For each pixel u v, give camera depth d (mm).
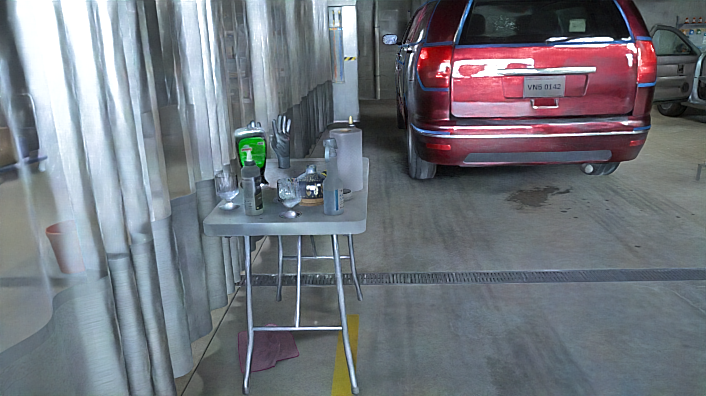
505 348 2270
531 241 3418
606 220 3748
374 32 11012
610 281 2840
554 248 3296
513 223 3750
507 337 2351
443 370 2135
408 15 10415
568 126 3921
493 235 3541
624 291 2725
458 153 4062
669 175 4837
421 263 3144
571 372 2093
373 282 2925
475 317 2527
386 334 2408
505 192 4481
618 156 4044
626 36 3823
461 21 3898
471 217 3900
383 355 2250
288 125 2409
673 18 10709
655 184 4572
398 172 5246
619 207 4012
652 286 2767
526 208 4059
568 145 3969
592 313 2525
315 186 1844
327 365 2193
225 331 2474
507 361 2179
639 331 2359
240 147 1872
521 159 4060
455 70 3900
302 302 2725
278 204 1908
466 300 2691
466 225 3742
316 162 2528
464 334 2387
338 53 8325
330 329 1978
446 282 2895
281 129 2370
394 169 5368
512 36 5722
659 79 6997
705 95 7403
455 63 3890
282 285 2922
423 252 3302
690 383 1999
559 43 3805
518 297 2703
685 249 3213
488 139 3983
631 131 3953
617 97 3894
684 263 3023
